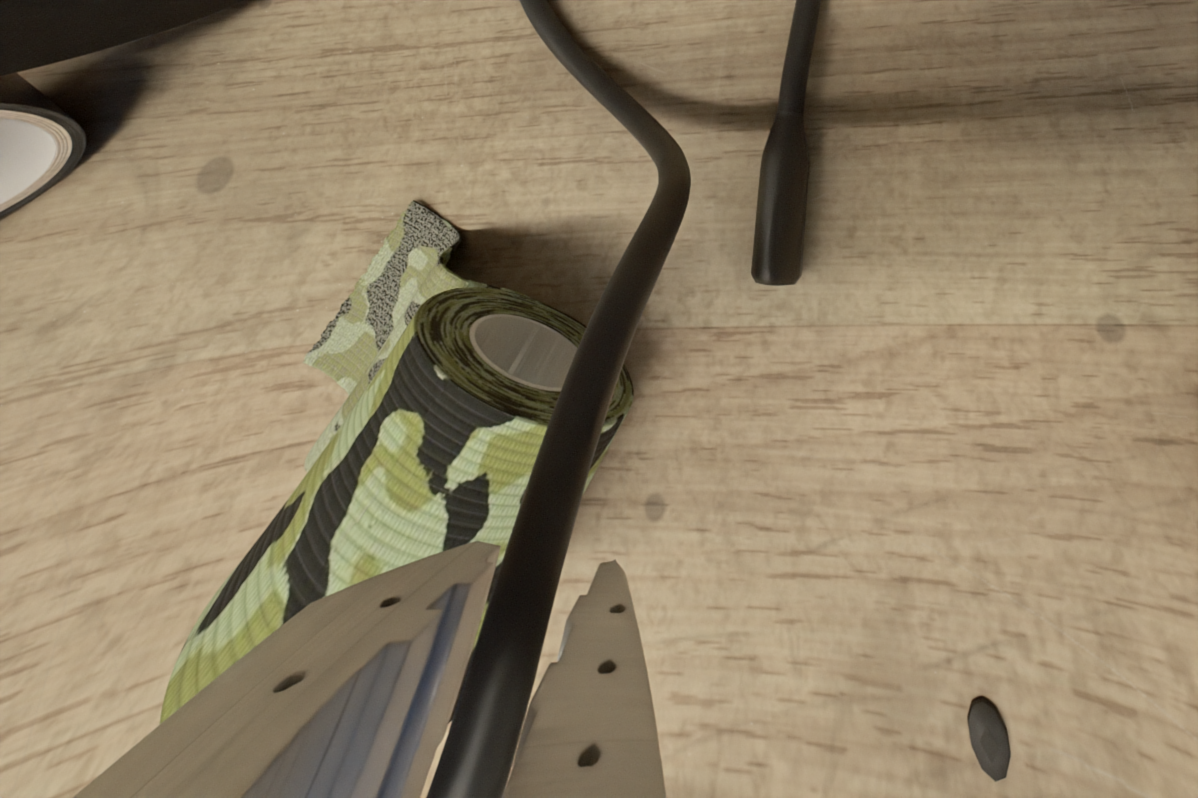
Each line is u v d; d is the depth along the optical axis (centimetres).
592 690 8.2
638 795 7.2
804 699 16.9
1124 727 15.7
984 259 18.2
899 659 16.6
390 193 22.8
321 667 8.7
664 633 17.8
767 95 20.8
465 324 17.1
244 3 26.3
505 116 22.6
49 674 21.1
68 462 22.6
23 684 21.2
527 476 15.1
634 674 8.4
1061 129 18.7
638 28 22.4
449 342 16.1
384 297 21.8
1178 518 16.1
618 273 12.3
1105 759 15.7
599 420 10.4
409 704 9.1
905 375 18.0
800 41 19.9
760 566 17.6
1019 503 16.7
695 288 19.8
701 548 18.0
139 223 24.5
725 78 21.2
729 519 18.0
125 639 20.9
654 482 18.7
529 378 18.7
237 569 15.8
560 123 22.1
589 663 8.5
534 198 21.6
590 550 18.6
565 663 8.5
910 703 16.4
